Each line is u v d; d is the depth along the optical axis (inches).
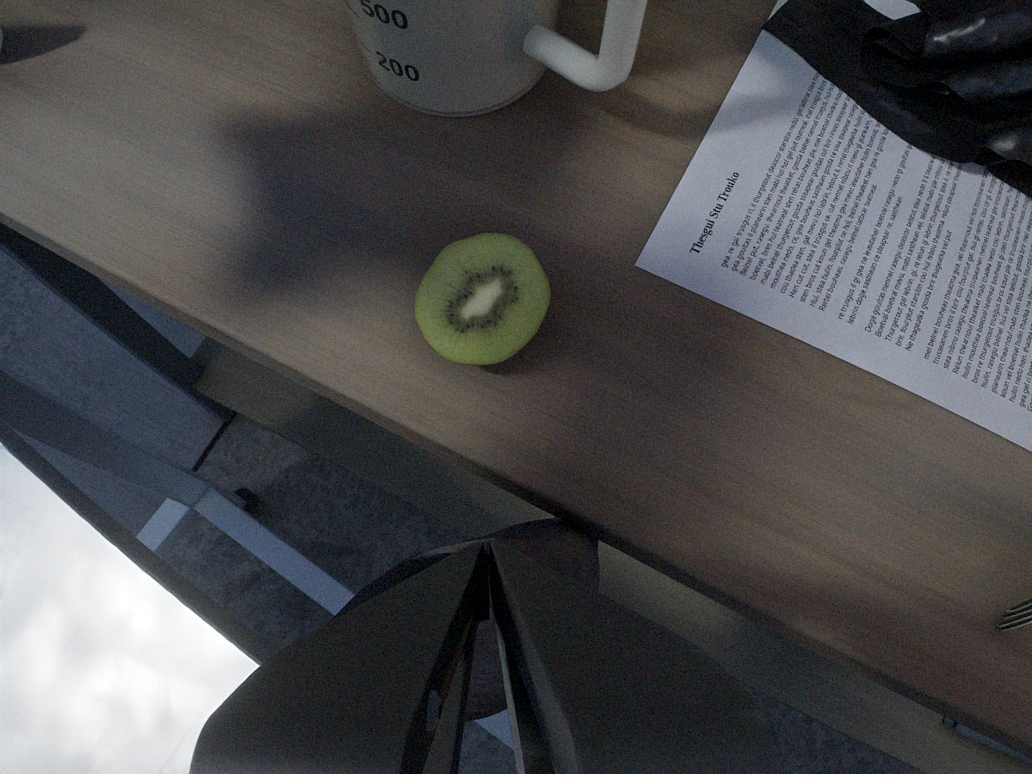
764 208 14.22
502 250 11.99
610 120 14.92
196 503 38.16
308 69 15.34
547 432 12.80
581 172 14.52
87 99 15.17
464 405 12.95
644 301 13.62
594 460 12.63
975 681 11.45
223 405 46.48
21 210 14.28
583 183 14.44
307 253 13.93
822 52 15.28
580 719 2.76
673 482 12.51
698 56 15.46
